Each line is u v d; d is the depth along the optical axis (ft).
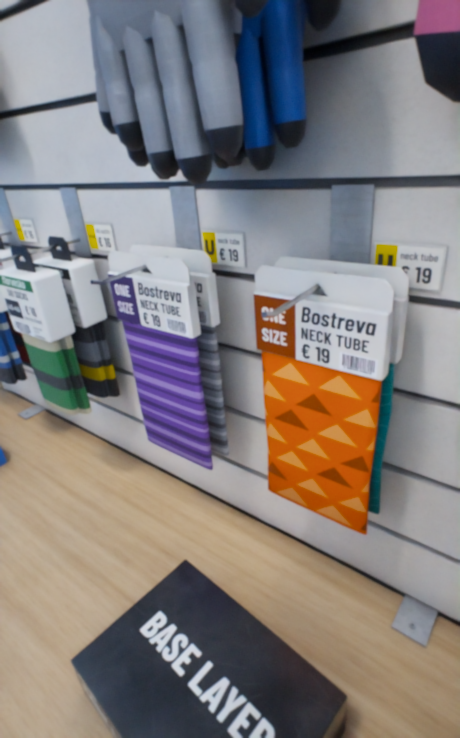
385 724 1.504
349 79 1.173
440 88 0.762
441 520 1.599
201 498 2.502
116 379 2.444
